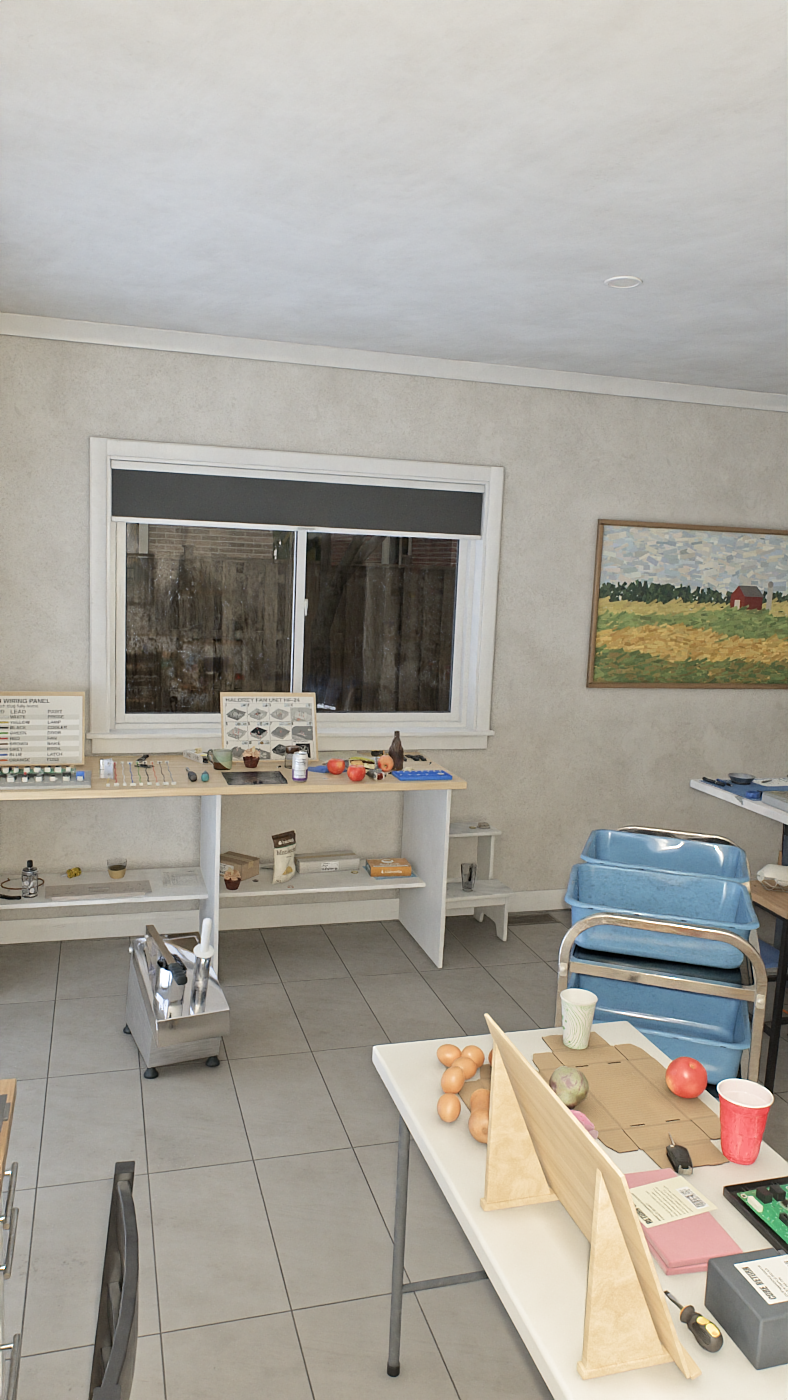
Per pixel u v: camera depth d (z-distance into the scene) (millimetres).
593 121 2123
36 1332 2236
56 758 4185
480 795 5004
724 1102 1733
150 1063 3335
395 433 4617
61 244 3117
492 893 4653
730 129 2134
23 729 4177
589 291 3393
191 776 4007
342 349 4434
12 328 4093
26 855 4428
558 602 4971
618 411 4912
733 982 2419
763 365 4433
